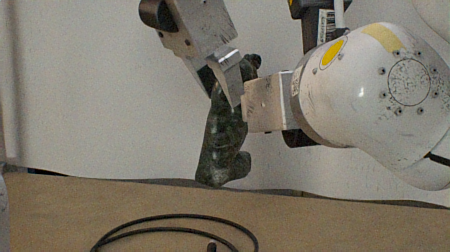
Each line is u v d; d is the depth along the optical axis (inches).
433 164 21.32
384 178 51.55
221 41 29.95
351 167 51.33
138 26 51.61
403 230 47.82
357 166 51.28
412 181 22.09
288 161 52.82
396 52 20.42
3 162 54.89
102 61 52.21
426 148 21.12
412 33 21.06
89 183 53.65
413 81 20.47
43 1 52.18
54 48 52.83
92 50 52.03
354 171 51.39
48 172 143.67
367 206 50.96
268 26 50.17
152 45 51.98
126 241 45.87
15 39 53.52
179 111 53.31
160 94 52.95
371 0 48.36
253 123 27.41
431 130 20.93
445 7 19.30
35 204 50.36
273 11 49.94
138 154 54.06
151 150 54.05
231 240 46.22
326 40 24.86
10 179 54.04
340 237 46.82
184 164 54.43
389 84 20.36
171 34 30.74
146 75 52.54
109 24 51.53
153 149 54.04
